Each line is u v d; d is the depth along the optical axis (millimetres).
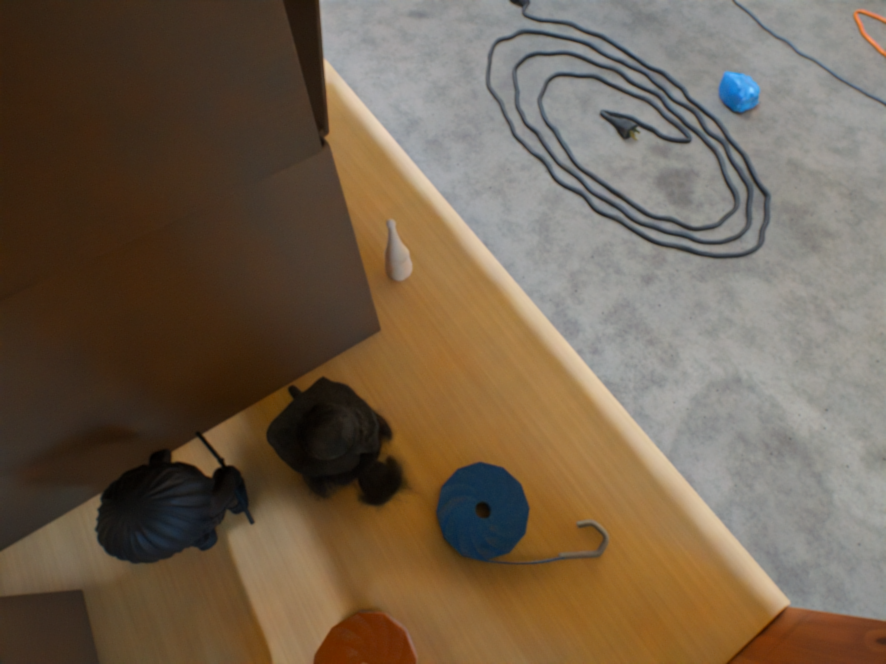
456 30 1147
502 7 1182
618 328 808
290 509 484
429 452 506
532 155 976
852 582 646
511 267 862
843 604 635
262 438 515
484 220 908
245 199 309
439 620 441
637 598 447
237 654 432
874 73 1063
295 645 435
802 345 791
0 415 334
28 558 468
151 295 326
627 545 466
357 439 420
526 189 938
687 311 820
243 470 501
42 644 386
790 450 720
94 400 376
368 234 627
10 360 303
